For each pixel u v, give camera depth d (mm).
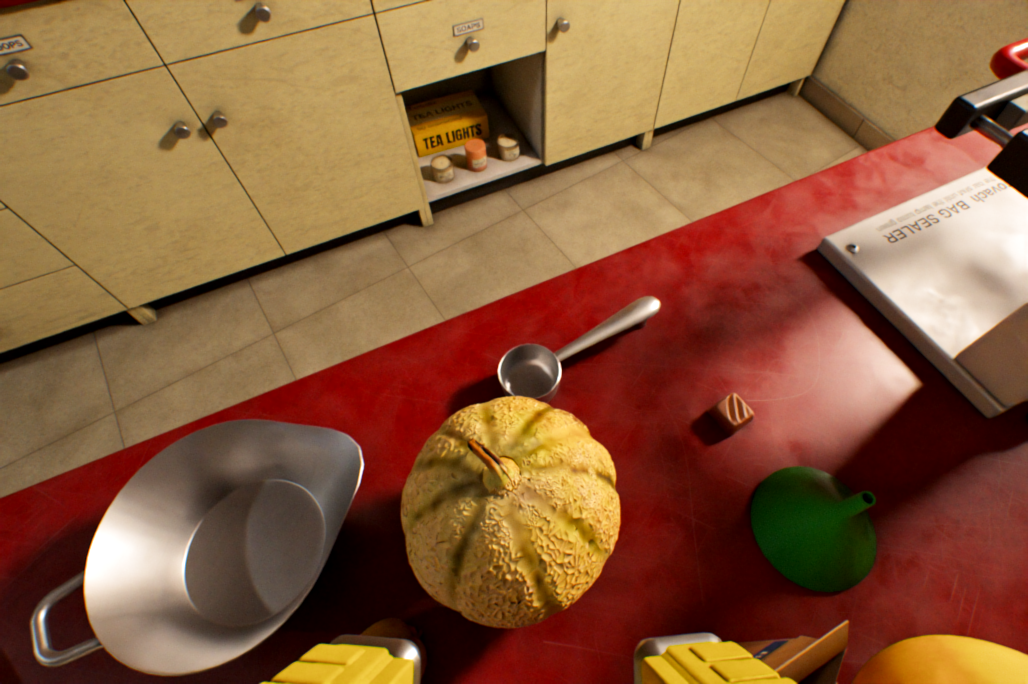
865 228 528
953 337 460
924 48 1689
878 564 382
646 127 1884
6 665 352
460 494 285
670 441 432
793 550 370
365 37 1224
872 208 570
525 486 285
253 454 398
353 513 403
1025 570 379
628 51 1591
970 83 1610
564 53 1497
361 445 432
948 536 392
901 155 614
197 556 385
